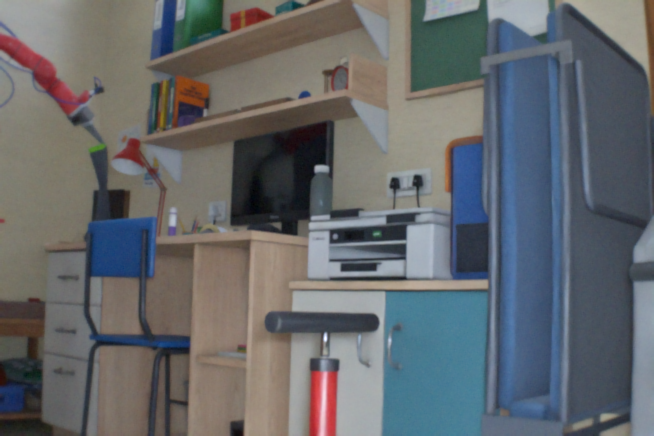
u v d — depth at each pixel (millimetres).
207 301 2206
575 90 1452
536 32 2163
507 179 1529
